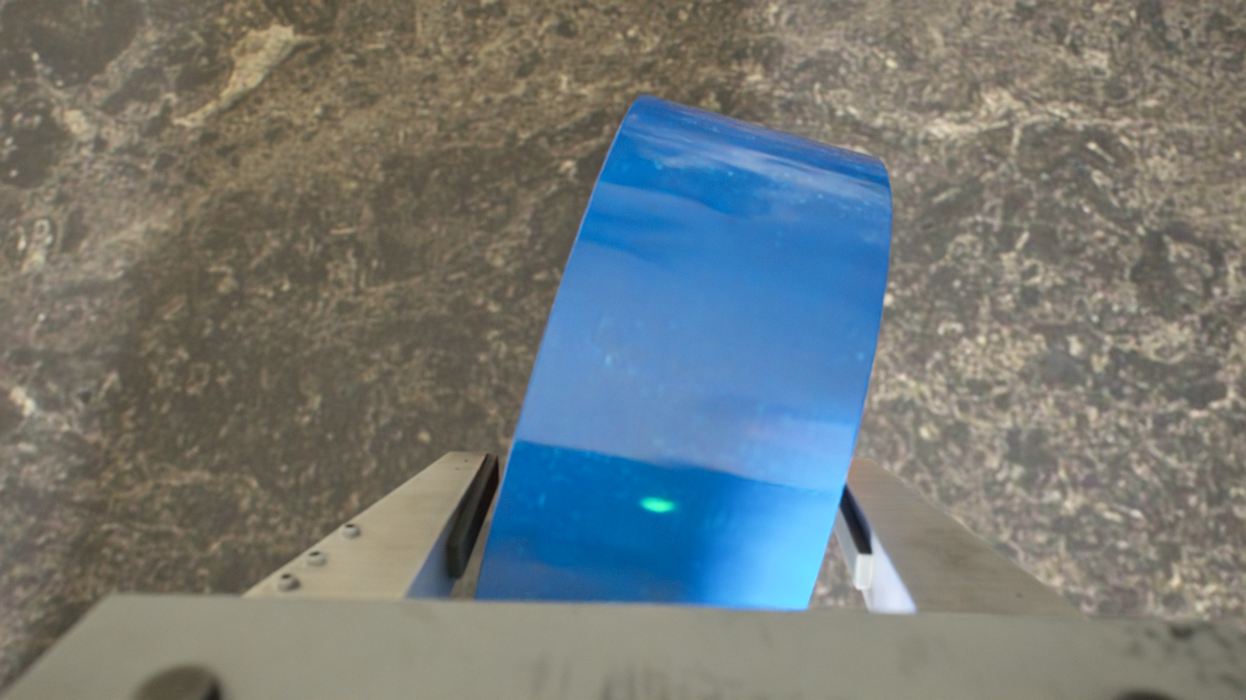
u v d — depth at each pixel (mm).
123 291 422
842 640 75
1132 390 403
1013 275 420
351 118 447
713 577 133
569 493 132
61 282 424
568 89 451
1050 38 456
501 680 71
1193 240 424
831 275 139
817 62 454
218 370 411
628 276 136
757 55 455
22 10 467
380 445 400
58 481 397
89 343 415
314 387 408
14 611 381
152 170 440
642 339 133
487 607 80
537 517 133
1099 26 458
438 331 415
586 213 140
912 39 457
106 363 412
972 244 424
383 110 448
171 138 445
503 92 451
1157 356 408
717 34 459
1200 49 453
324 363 411
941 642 75
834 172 157
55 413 406
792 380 133
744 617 78
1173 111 443
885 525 130
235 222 432
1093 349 409
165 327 417
